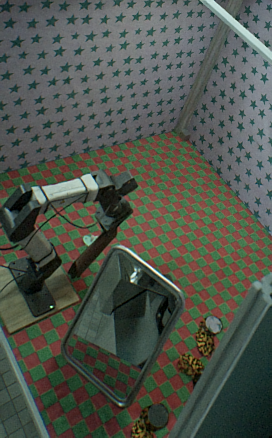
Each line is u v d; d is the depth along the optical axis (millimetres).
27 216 1591
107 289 1680
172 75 2533
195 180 2562
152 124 2654
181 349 1899
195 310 2031
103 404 1688
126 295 1660
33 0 1843
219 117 2626
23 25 1875
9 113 2061
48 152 2313
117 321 1677
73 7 1960
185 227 2318
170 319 1616
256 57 2444
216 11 1899
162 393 1770
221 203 2504
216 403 1153
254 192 2510
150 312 1638
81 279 1969
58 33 1985
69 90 2181
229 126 2586
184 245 2242
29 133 2183
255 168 2496
